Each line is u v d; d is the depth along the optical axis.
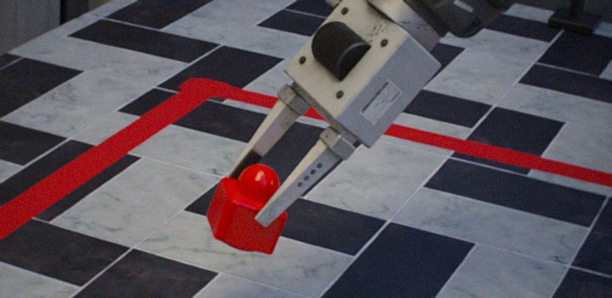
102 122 1.419
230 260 1.172
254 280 1.144
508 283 1.169
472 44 1.724
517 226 1.269
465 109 1.523
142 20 1.716
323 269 1.170
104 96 1.483
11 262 1.140
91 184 1.286
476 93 1.570
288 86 1.073
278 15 1.770
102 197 1.263
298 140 1.412
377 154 1.395
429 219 1.270
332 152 1.014
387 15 1.012
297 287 1.139
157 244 1.189
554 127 1.495
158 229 1.214
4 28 2.422
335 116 0.999
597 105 1.565
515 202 1.315
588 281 1.181
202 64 1.591
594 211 1.309
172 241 1.196
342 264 1.180
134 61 1.584
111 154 1.349
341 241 1.218
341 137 1.006
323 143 1.015
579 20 1.810
